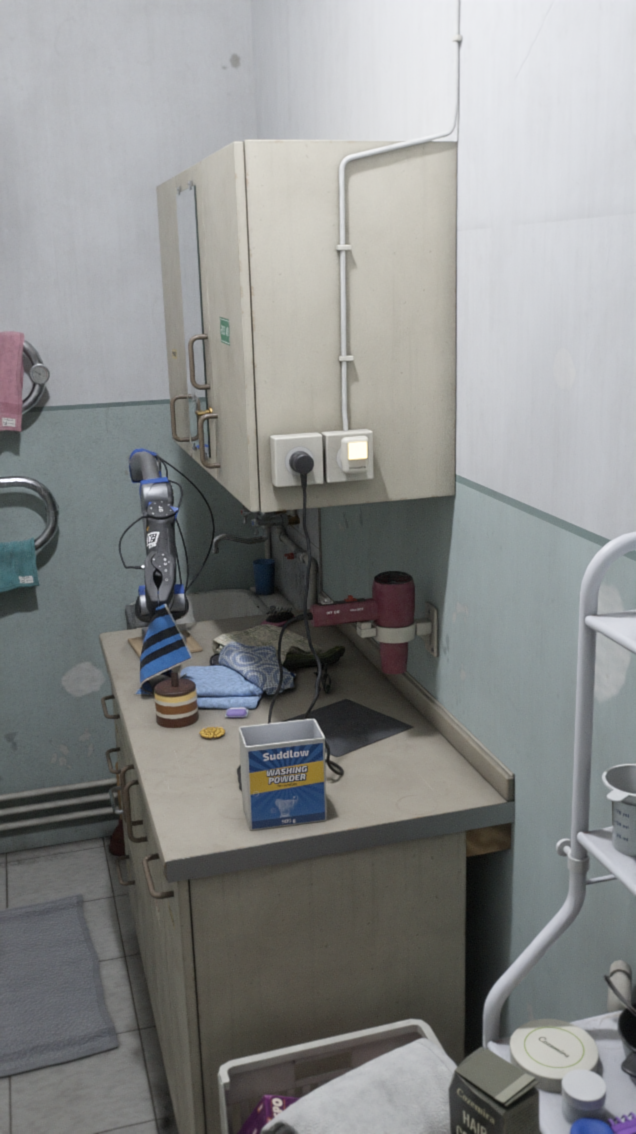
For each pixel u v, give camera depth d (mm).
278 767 1747
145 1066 2500
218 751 2064
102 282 3098
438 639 2115
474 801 1844
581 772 1190
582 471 1513
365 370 1852
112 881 3262
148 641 2311
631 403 1376
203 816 1820
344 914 1817
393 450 1903
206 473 3320
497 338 1731
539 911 1793
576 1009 1697
